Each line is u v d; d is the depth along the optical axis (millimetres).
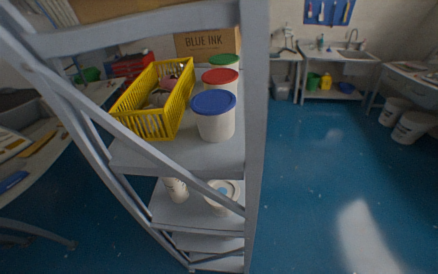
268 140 2614
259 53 279
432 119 2067
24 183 1268
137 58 3117
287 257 1500
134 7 358
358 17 2568
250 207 580
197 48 1035
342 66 2680
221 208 760
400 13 2503
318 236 1593
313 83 2989
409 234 1491
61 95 386
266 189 2064
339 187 1943
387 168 2016
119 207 2027
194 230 795
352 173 2048
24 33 340
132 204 699
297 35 2925
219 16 268
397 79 2111
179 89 672
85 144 473
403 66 2170
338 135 2541
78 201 2101
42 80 344
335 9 2527
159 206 890
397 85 2112
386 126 2566
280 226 1733
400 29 2620
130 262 1558
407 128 2138
